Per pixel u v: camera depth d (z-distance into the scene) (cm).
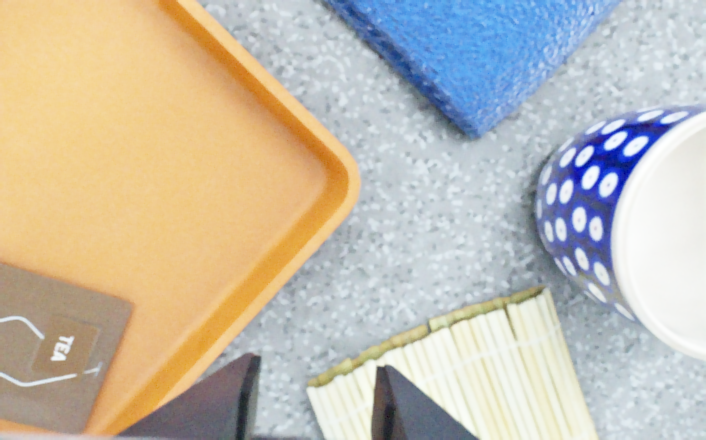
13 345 31.3
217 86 32.0
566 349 36.4
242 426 16.6
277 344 34.4
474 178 35.0
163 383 32.1
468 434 14.9
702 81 36.4
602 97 35.6
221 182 32.6
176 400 15.3
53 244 31.7
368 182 34.1
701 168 34.1
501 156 35.1
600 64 35.3
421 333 35.3
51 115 30.9
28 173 31.1
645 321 26.8
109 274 32.3
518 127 35.1
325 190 33.2
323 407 34.0
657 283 34.1
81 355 31.8
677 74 36.1
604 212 27.2
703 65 36.3
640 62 35.7
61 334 31.5
